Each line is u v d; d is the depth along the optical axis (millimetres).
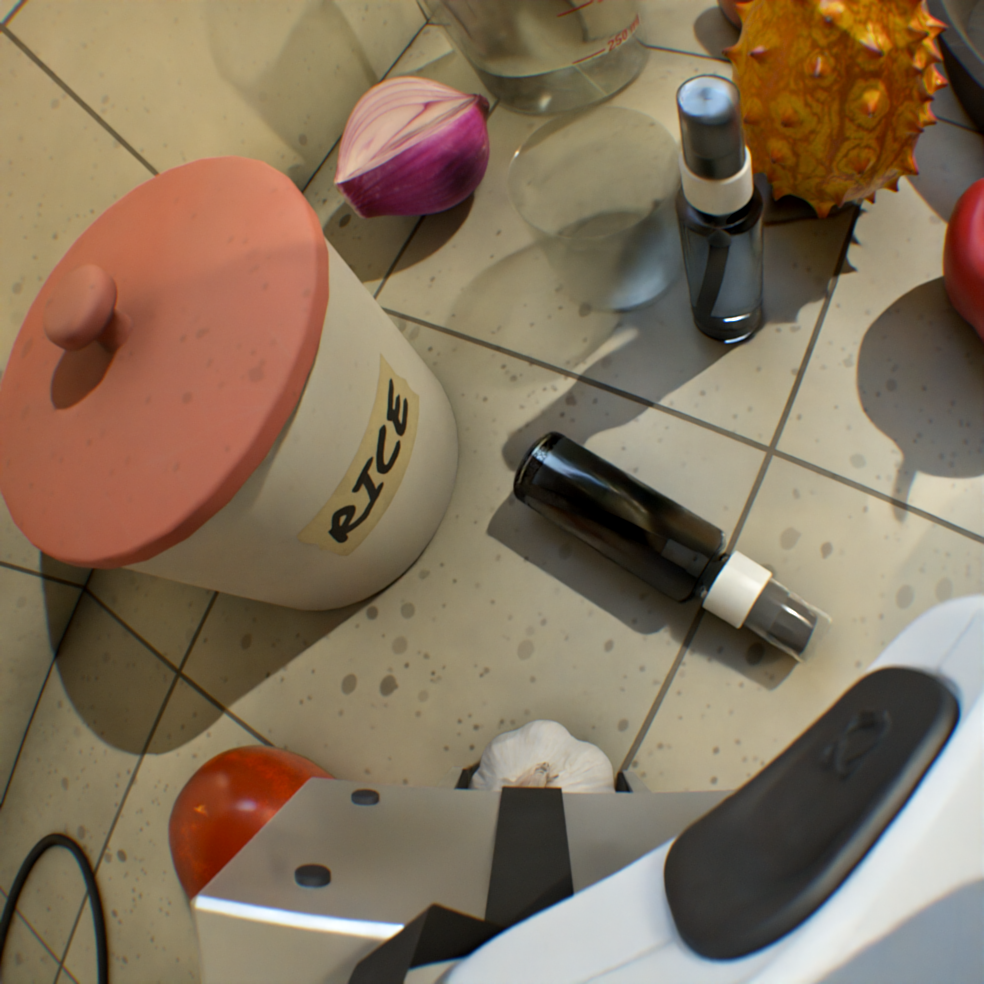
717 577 238
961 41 236
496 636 282
